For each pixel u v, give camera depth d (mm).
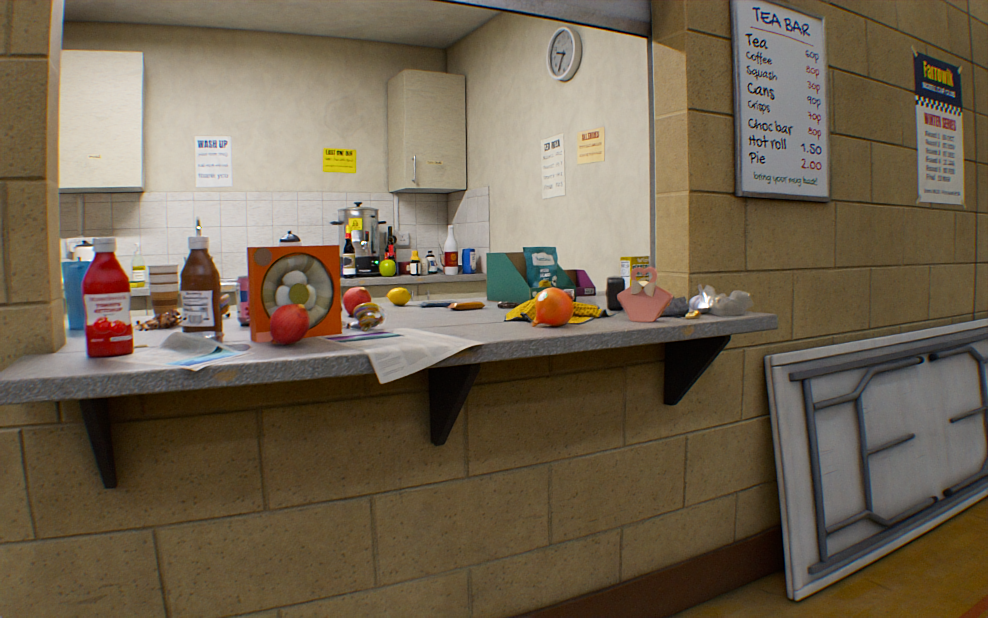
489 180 3804
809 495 1920
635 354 1700
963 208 2531
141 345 1158
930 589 1811
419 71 3867
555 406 1593
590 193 2930
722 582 1911
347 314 1701
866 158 2148
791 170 1932
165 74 3471
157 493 1176
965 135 2519
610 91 2754
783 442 1872
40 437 1069
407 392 1413
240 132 3704
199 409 1209
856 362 2083
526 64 3363
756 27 1829
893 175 2239
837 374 2059
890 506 2118
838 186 2074
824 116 2000
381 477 1395
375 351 1106
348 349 1129
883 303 2249
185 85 3531
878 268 2221
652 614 1780
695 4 1727
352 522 1369
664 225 1852
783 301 1969
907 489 2181
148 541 1170
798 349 2022
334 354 1078
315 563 1335
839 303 2114
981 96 2592
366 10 3471
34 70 1022
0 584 1035
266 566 1285
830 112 2036
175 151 3537
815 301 2048
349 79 3987
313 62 3872
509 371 1527
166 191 3532
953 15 2450
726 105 1803
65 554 1094
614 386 1675
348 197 4037
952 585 1814
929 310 2426
